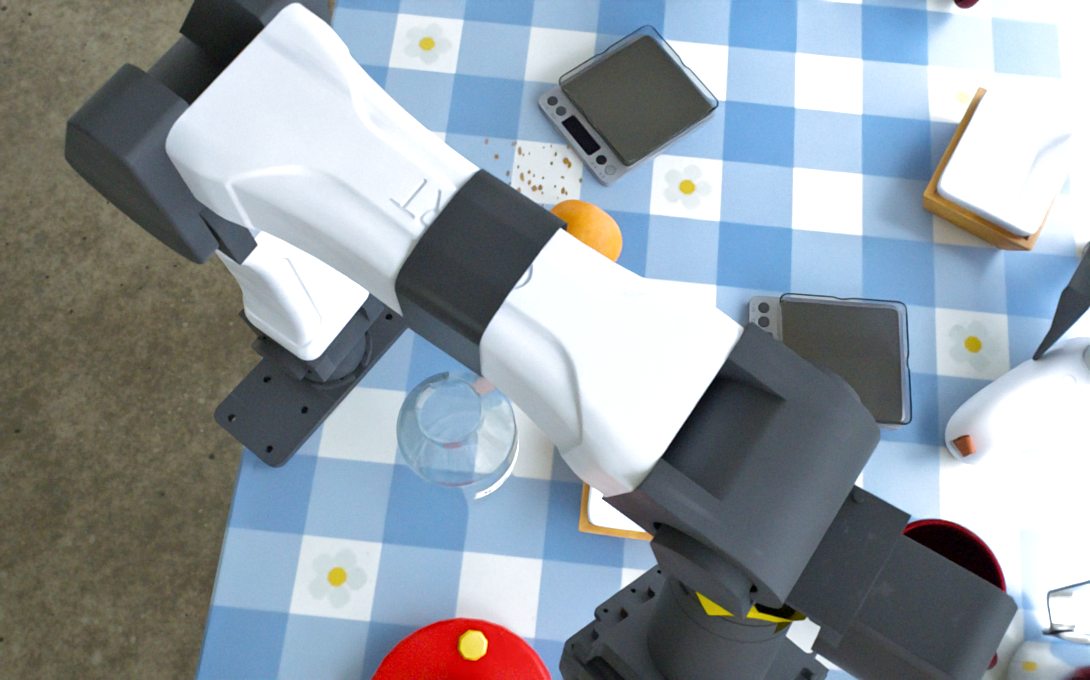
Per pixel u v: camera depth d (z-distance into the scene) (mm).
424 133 283
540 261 277
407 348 729
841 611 308
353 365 696
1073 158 755
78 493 1428
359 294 565
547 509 693
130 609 1378
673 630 384
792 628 671
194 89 330
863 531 318
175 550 1406
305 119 274
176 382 1486
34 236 1557
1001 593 302
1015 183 758
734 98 806
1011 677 653
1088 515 701
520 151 784
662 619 393
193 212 317
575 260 281
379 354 717
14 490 1427
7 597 1379
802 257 761
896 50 825
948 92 813
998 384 694
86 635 1365
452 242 272
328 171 272
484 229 274
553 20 826
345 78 279
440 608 669
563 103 790
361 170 274
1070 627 654
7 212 1569
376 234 273
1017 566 688
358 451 703
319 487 694
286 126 273
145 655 1359
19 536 1406
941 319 747
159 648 1362
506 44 817
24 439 1452
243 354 1503
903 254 764
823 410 281
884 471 708
